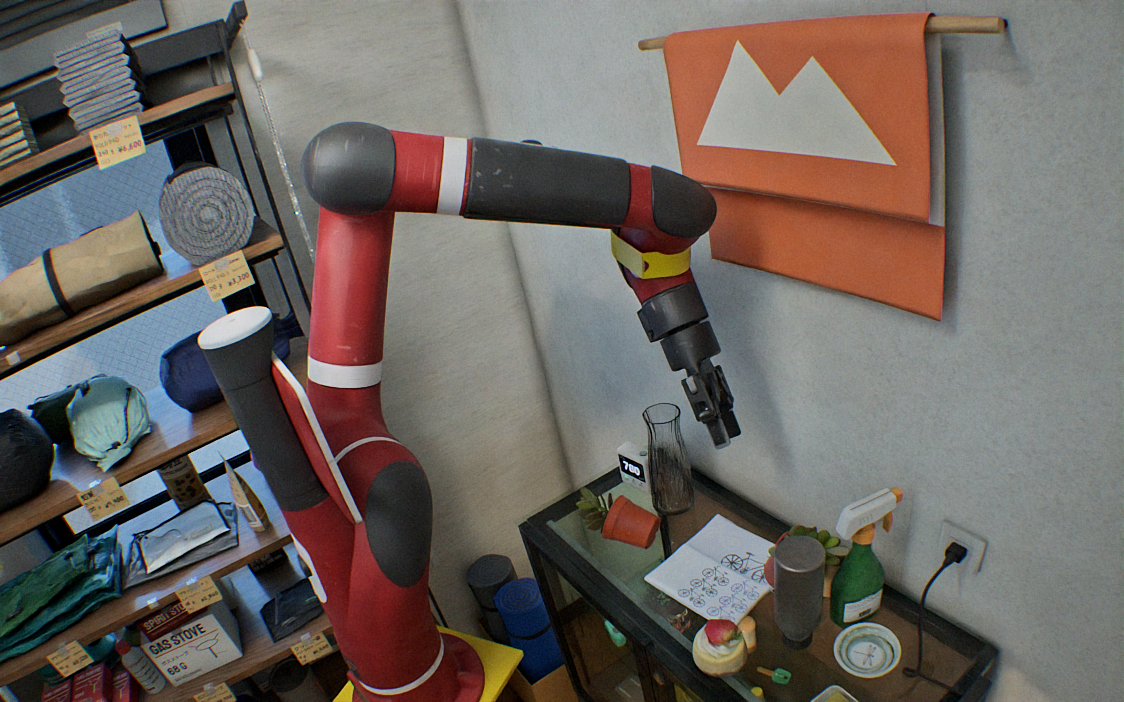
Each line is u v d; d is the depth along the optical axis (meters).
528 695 1.762
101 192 1.171
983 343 0.672
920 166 0.587
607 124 1.096
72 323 0.786
